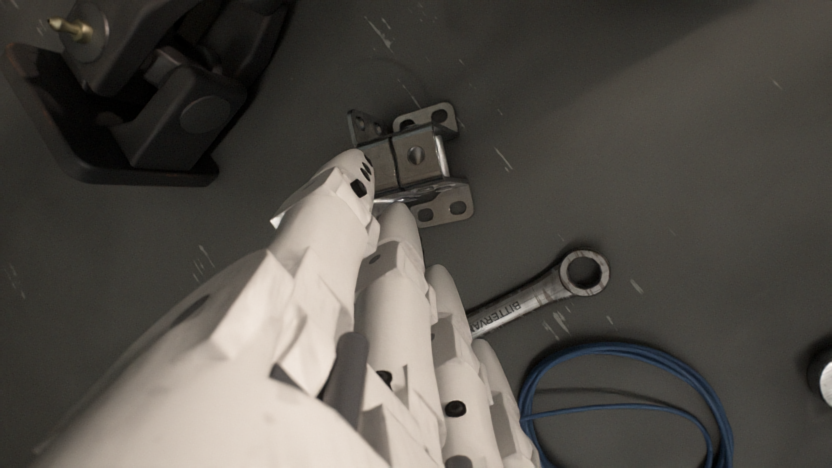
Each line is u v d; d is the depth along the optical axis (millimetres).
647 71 197
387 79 242
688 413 201
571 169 211
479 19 222
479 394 81
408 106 239
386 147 196
